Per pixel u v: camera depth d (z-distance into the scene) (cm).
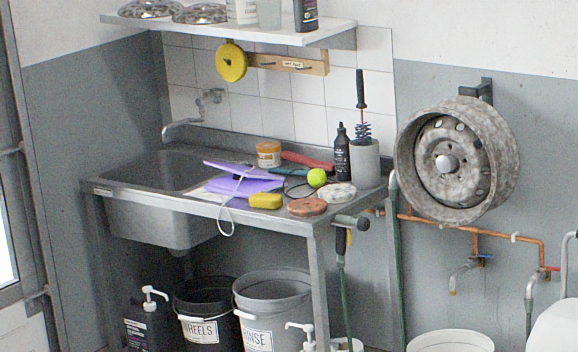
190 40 490.4
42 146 464.7
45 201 470.7
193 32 446.1
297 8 427.7
